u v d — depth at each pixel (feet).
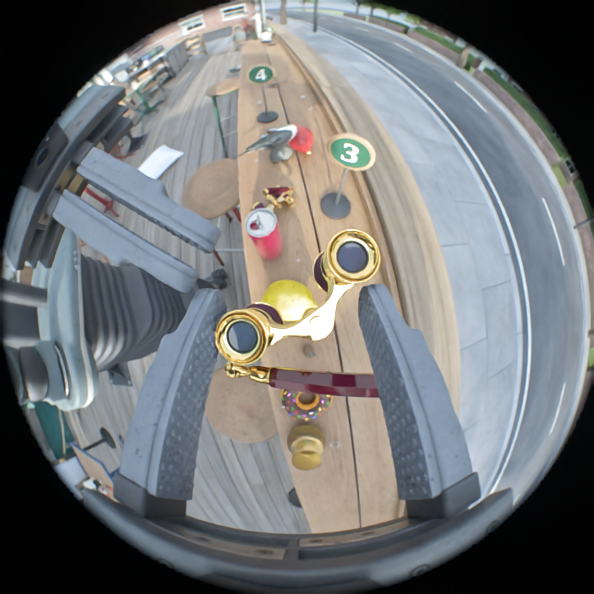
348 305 1.434
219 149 5.280
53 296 0.686
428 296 1.276
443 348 1.235
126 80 4.741
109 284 1.512
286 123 1.641
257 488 4.110
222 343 0.303
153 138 5.523
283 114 1.664
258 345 0.306
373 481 1.254
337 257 0.311
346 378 0.366
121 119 0.191
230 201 2.507
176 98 5.975
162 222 0.239
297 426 1.333
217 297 0.321
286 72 1.833
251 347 0.309
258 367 0.373
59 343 0.646
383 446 1.303
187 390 0.195
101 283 1.377
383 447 1.302
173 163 5.258
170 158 4.988
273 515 3.933
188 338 0.233
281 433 1.325
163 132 5.543
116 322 1.462
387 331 0.242
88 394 0.743
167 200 0.236
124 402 4.344
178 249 4.881
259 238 1.060
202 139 5.370
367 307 0.308
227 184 2.546
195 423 0.196
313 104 1.692
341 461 1.291
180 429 0.164
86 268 1.169
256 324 0.306
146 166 4.784
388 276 1.363
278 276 1.456
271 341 0.337
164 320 2.060
